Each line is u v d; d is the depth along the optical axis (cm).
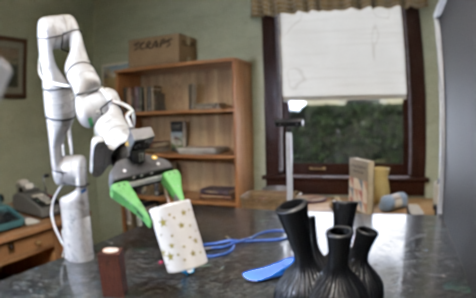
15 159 236.6
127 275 103.2
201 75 271.8
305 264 72.3
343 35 238.7
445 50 134.6
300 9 236.1
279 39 256.2
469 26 87.0
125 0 296.3
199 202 246.5
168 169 74.4
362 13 232.9
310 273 71.7
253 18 258.5
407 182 226.9
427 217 149.2
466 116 100.2
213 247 126.2
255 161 264.6
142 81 290.1
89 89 87.3
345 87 240.8
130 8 294.7
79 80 85.4
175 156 250.7
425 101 219.5
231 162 267.7
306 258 72.3
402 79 227.0
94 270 105.5
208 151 245.7
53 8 264.3
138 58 257.0
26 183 209.0
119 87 266.2
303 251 72.0
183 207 63.2
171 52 248.3
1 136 225.2
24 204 196.6
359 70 236.7
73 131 292.0
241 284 98.0
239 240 131.1
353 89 239.0
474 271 78.8
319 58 245.6
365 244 71.8
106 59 306.0
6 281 90.7
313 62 247.2
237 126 235.1
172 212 62.0
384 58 230.2
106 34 304.9
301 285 70.6
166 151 274.3
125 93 270.0
